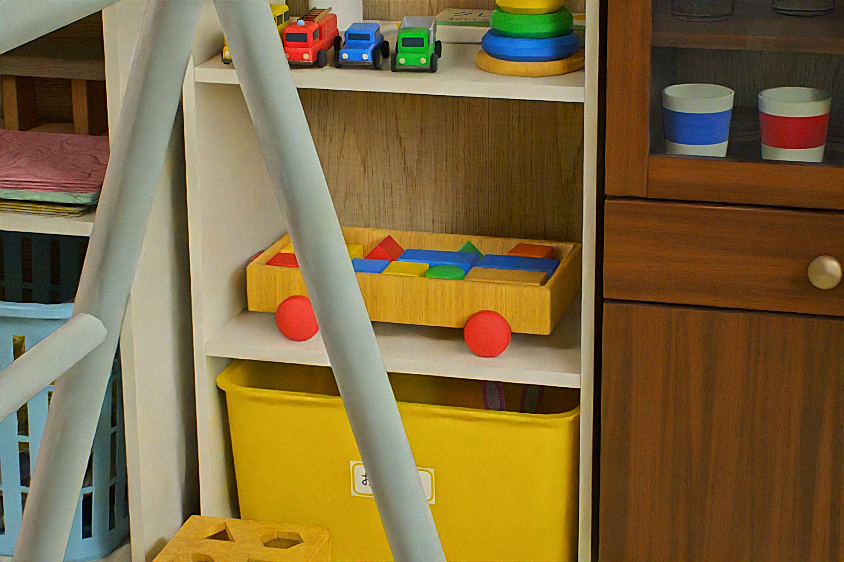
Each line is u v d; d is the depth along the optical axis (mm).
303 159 663
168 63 640
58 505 696
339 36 2204
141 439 2206
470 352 2201
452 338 2243
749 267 2027
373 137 2421
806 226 2001
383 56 2179
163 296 2235
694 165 2013
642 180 2031
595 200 2079
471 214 2416
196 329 2238
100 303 669
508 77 2094
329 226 668
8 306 2194
